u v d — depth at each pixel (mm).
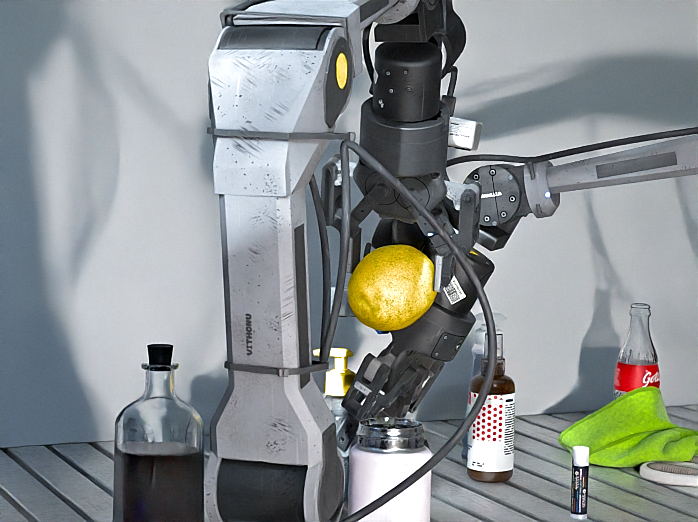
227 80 1154
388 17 1383
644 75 2287
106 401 2028
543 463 1958
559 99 2239
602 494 1808
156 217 2033
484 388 1156
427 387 1706
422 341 1610
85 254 2003
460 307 1616
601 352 2299
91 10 1980
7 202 1961
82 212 1997
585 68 2250
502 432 1841
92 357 2017
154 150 2025
